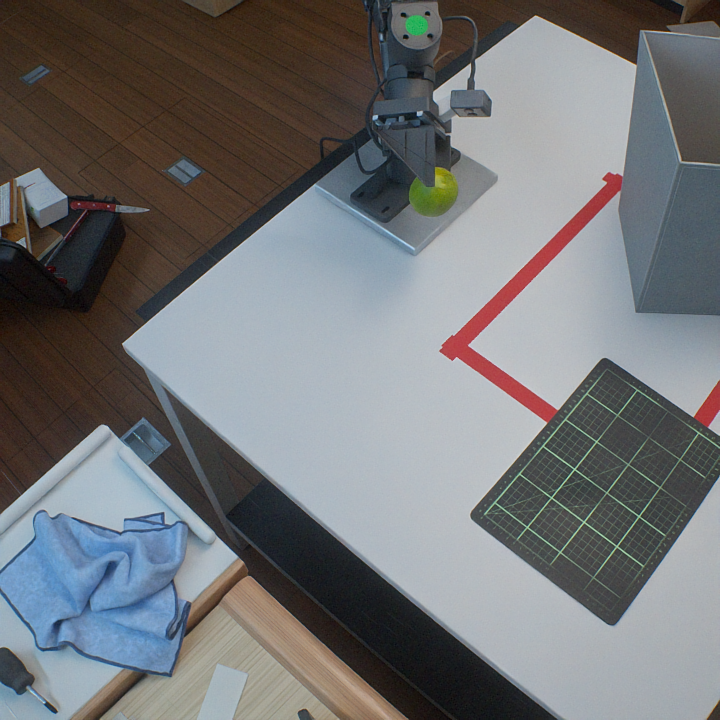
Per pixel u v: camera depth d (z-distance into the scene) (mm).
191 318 1153
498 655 890
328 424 1056
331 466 1025
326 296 1165
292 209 1256
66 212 2204
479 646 897
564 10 2852
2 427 1997
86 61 2791
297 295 1168
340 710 798
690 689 854
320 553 1563
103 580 842
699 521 963
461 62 1443
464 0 2893
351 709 797
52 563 838
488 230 1221
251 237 1229
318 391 1083
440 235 1218
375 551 963
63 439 1974
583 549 950
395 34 910
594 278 1167
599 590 922
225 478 1517
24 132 2600
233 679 821
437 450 1031
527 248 1200
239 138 2520
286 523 1598
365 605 1505
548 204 1246
